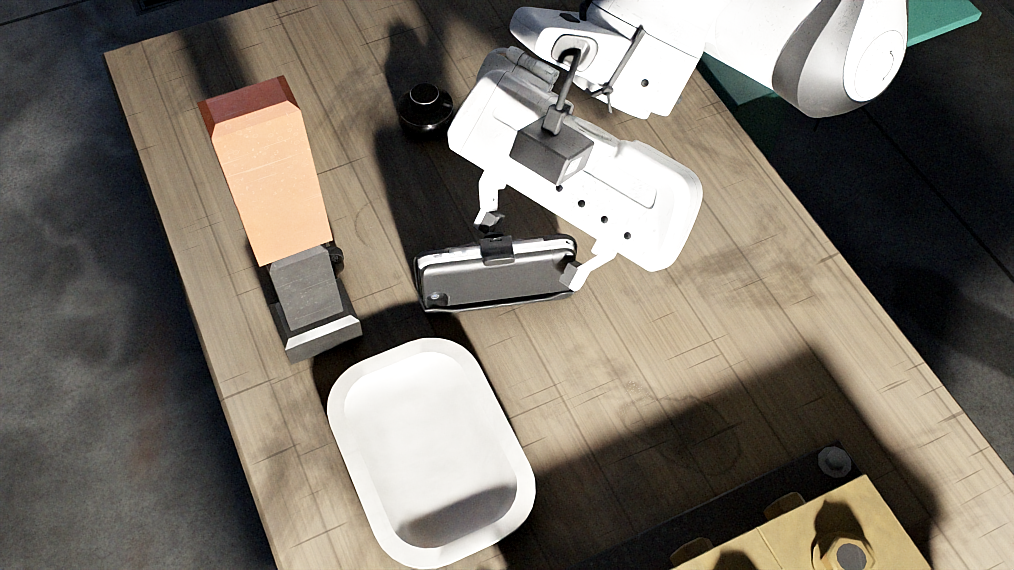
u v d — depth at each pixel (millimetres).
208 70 926
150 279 1814
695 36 668
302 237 644
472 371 737
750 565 619
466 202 846
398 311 787
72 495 1591
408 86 918
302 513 698
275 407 741
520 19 674
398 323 781
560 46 649
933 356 1744
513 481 694
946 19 1121
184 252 816
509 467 699
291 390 749
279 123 551
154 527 1565
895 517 636
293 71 927
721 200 850
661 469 718
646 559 670
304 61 934
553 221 836
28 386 1695
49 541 1551
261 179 582
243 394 747
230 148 550
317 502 702
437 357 747
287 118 551
